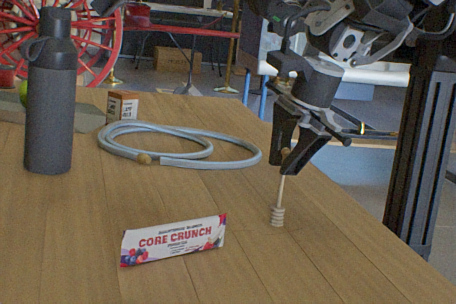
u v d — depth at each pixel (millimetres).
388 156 5294
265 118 6175
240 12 9082
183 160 1196
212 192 1083
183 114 1637
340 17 844
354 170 4768
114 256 809
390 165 5025
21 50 995
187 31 6236
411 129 1123
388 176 4718
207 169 1206
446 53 1022
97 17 6483
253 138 1479
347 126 6254
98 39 8865
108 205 971
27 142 1068
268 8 1108
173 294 730
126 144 1307
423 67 1098
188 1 8908
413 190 1125
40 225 871
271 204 1060
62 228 870
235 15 7156
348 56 884
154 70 8207
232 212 1003
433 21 1036
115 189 1042
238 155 1325
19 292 696
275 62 857
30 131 1060
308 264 851
